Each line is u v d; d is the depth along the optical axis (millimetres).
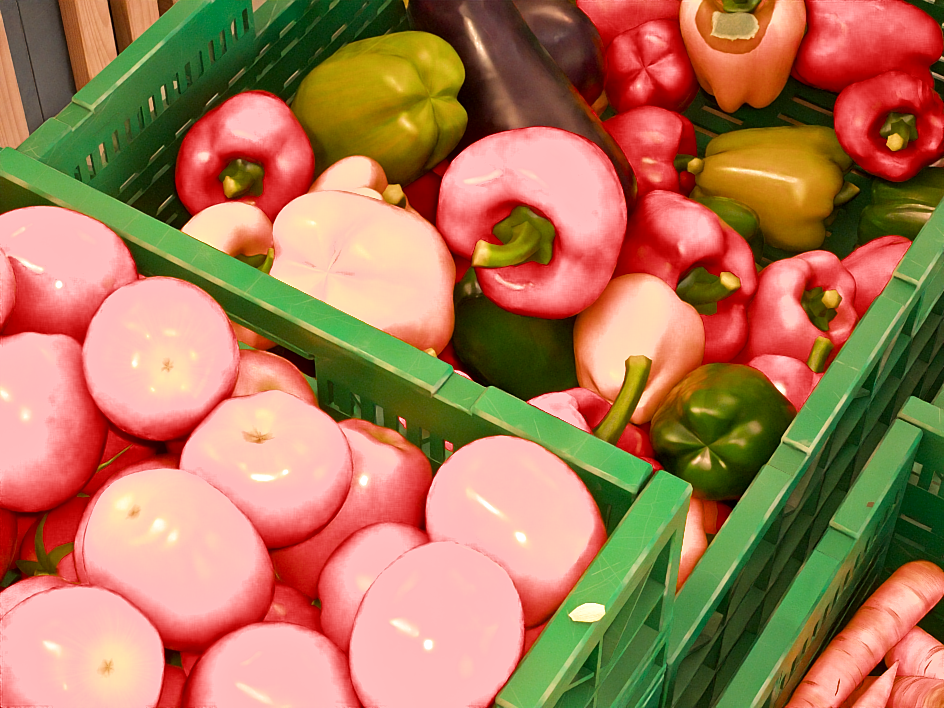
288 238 930
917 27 1214
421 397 715
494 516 661
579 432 695
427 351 941
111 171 1014
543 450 682
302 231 928
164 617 637
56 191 767
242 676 624
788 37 1200
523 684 632
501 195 968
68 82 2024
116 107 993
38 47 1955
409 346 719
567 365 1050
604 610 648
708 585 802
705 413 948
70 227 735
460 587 624
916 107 1160
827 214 1202
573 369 1053
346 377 734
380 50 1049
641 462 687
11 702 606
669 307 1013
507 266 994
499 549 660
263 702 619
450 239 984
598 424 977
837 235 1247
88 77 2010
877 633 876
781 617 812
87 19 1960
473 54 1083
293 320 728
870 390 925
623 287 1016
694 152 1244
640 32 1233
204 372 679
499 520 660
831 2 1214
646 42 1227
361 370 725
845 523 841
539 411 701
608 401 999
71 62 2008
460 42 1082
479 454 674
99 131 989
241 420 681
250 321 745
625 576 658
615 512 696
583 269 982
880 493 851
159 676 621
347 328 724
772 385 986
